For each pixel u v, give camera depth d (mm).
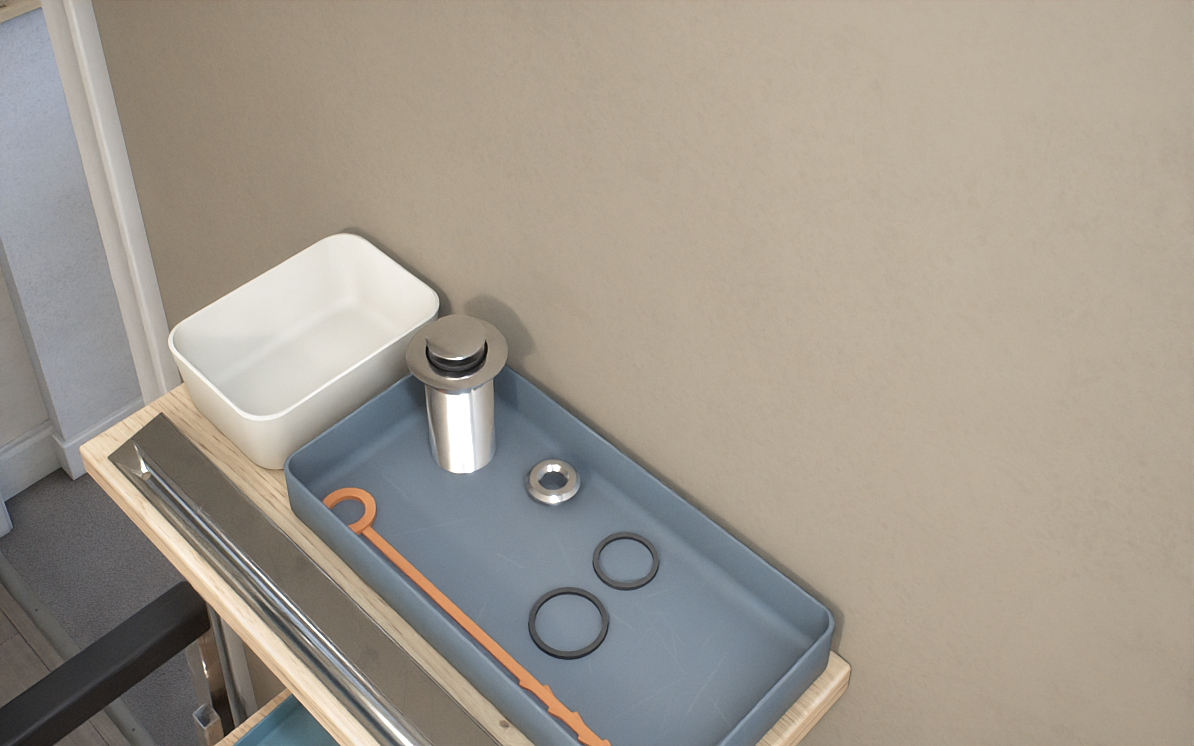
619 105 666
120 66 1092
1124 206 488
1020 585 609
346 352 892
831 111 569
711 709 699
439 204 829
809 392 656
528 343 824
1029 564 600
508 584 755
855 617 707
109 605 2791
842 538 687
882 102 547
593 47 661
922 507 634
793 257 624
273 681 1537
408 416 843
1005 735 661
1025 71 494
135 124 1122
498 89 733
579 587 754
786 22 566
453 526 785
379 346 897
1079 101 483
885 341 604
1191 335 491
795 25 563
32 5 2456
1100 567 571
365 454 823
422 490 805
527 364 835
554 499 785
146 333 1277
